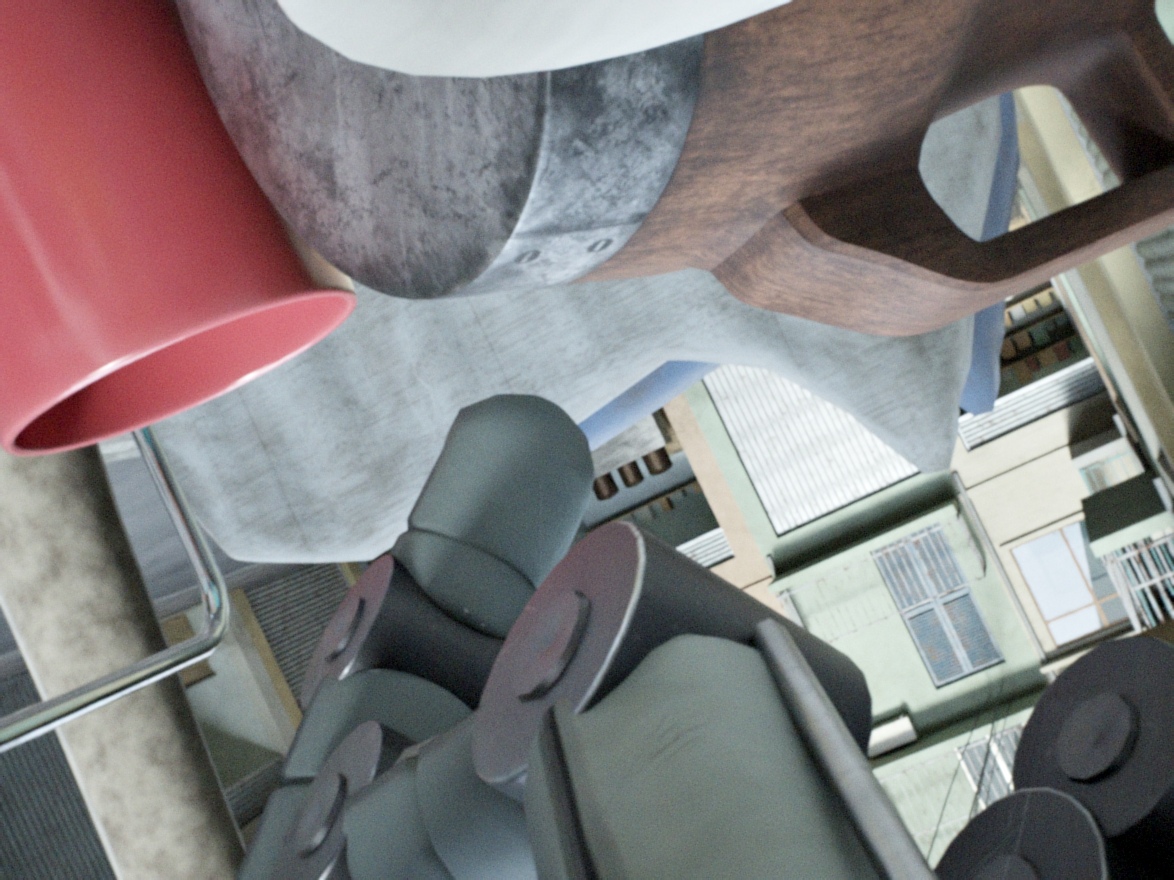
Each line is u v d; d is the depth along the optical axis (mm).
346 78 236
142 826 3678
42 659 3726
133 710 3715
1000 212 3604
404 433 2873
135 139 288
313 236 263
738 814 68
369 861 103
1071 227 273
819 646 91
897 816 67
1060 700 107
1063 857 98
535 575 141
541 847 75
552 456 143
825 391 2699
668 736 75
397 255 244
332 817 110
